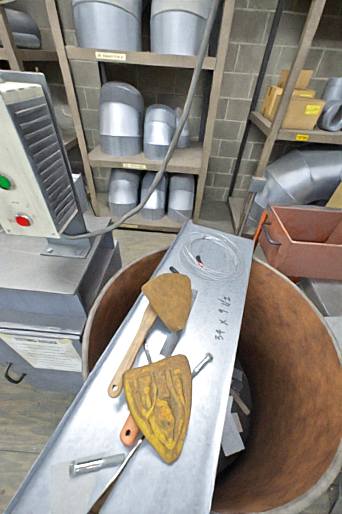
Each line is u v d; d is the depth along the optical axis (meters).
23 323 0.616
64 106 2.097
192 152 1.900
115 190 2.003
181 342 0.447
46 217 0.445
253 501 0.358
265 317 0.716
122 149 1.686
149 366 0.351
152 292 0.426
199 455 0.321
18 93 0.331
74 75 1.923
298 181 1.750
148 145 1.638
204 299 0.530
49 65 1.890
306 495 0.299
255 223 2.092
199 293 0.542
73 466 0.296
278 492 0.353
